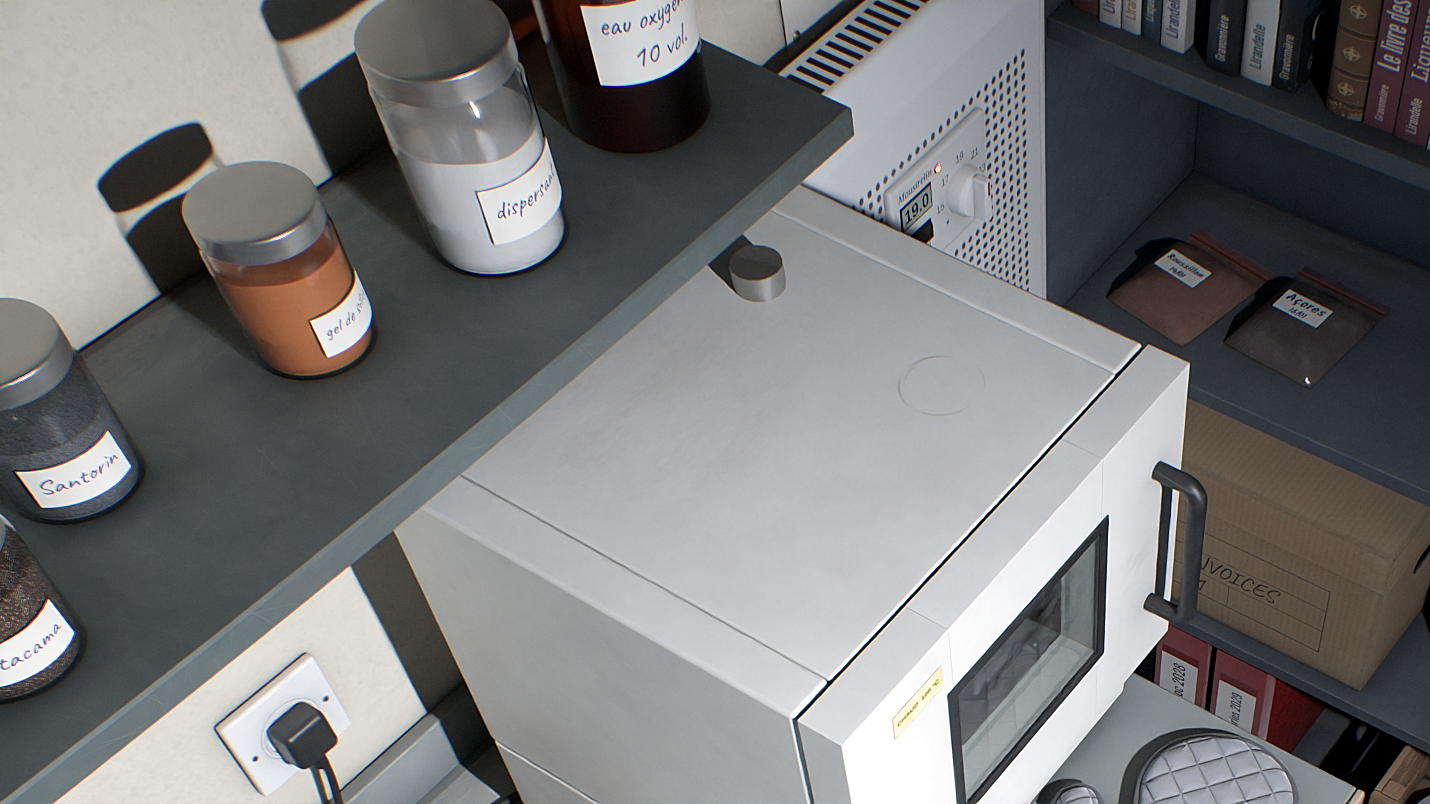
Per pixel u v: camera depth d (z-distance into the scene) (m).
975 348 1.216
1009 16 1.547
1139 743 1.524
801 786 1.111
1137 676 1.564
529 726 1.323
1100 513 1.199
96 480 0.983
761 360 1.212
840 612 1.091
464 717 1.496
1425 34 1.468
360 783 1.439
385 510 1.011
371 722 1.430
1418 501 1.803
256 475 1.019
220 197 1.000
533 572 1.115
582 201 1.147
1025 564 1.133
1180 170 2.035
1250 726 2.294
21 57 0.975
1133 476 1.217
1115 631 1.336
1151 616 1.389
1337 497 1.961
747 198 1.149
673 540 1.124
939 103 1.518
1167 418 1.219
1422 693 2.110
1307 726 2.517
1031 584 1.157
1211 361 1.894
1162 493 1.280
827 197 1.304
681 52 1.134
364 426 1.040
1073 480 1.149
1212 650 2.250
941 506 1.138
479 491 1.148
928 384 1.198
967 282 1.252
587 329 1.083
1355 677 2.096
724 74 1.216
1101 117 1.823
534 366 1.066
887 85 1.458
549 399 1.079
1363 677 2.089
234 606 0.967
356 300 1.046
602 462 1.162
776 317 1.235
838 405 1.188
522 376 1.062
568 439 1.173
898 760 1.113
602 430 1.177
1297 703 2.400
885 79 1.455
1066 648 1.328
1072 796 1.463
